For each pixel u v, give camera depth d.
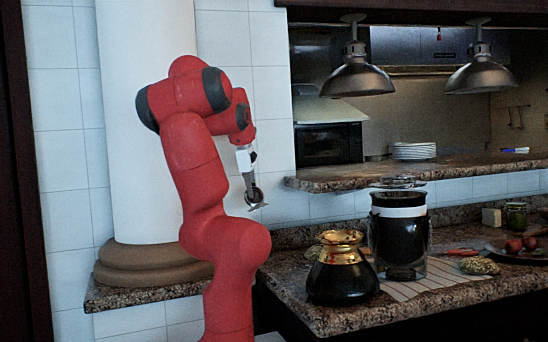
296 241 1.746
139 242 1.403
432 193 1.966
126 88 1.371
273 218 1.737
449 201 1.997
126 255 1.369
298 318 1.226
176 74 1.036
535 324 1.334
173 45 1.398
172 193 1.406
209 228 0.984
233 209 1.685
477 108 6.468
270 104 1.711
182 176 0.920
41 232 1.468
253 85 1.686
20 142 1.436
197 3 1.606
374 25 2.028
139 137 1.376
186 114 0.916
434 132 6.253
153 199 1.390
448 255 1.530
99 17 1.407
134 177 1.389
